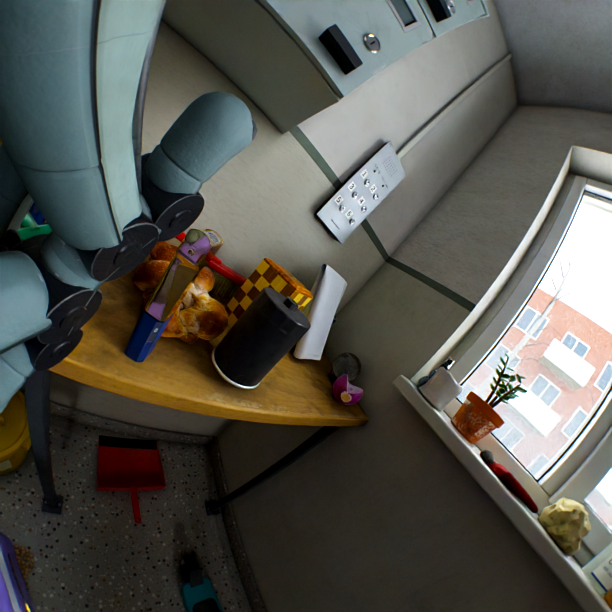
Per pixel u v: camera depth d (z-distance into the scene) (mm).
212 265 400
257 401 263
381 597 224
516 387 310
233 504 605
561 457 249
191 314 236
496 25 270
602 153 252
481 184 563
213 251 163
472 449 280
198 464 726
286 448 604
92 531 244
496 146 568
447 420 359
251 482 545
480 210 534
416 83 384
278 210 463
